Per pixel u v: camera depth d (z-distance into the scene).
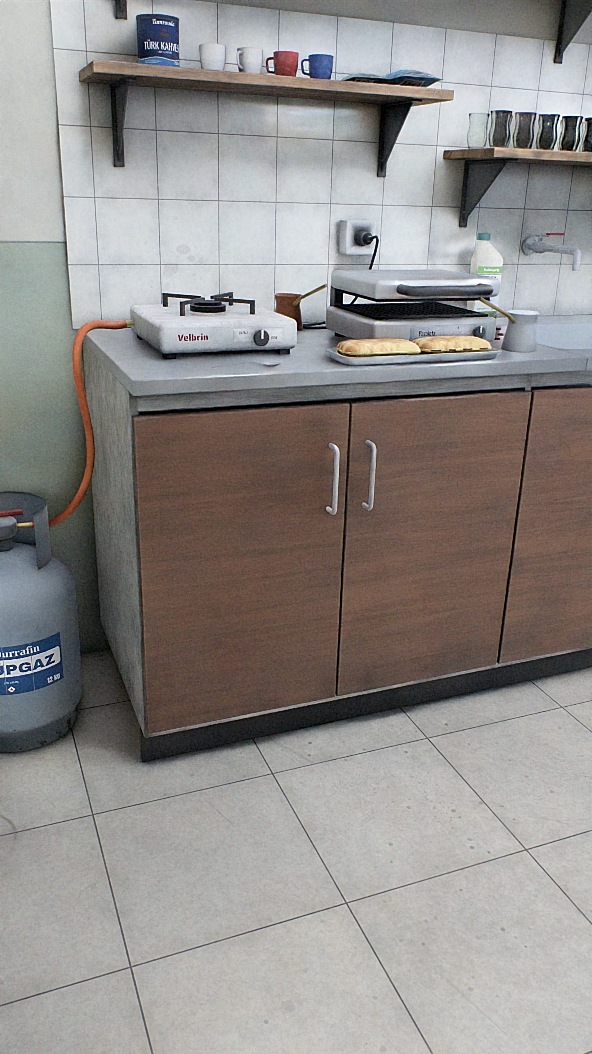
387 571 1.922
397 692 2.154
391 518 1.875
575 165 2.385
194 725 1.897
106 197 1.983
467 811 1.816
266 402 1.688
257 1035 1.320
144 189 2.008
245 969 1.431
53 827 1.735
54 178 1.935
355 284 1.904
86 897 1.566
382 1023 1.345
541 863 1.680
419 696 2.187
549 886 1.624
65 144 1.912
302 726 2.078
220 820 1.768
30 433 2.116
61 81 1.866
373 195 2.222
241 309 1.914
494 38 2.195
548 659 2.317
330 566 1.859
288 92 1.950
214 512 1.708
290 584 1.837
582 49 2.297
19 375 2.058
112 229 2.012
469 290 1.837
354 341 1.751
